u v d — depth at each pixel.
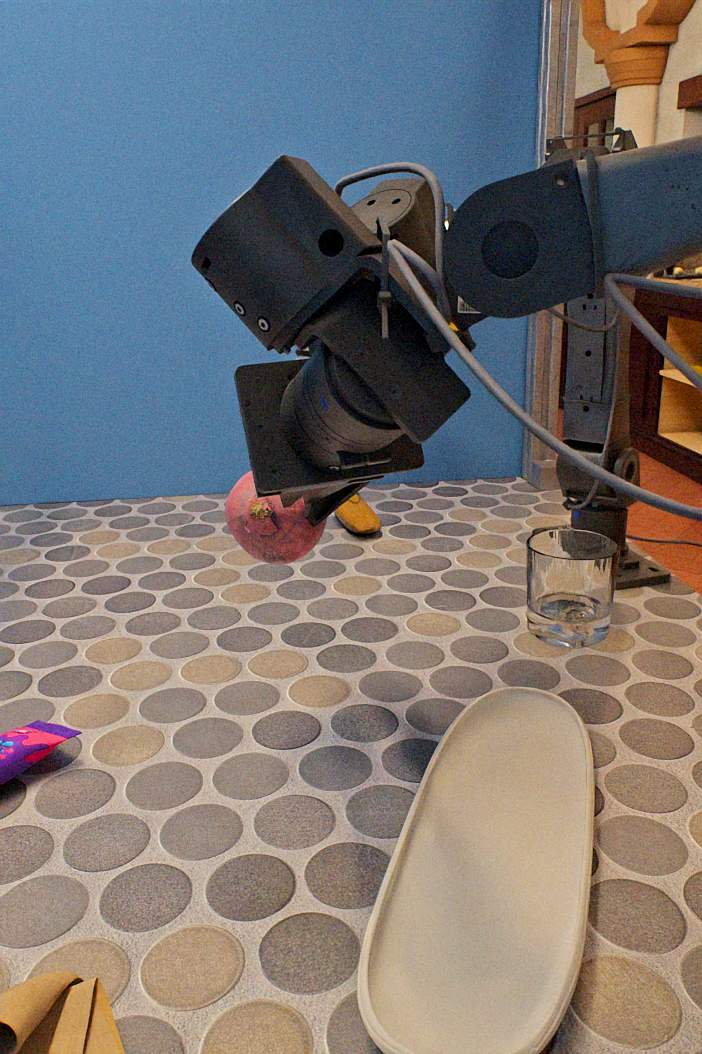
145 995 0.452
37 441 1.265
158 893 0.522
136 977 0.463
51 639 0.856
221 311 1.241
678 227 0.353
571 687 0.745
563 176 0.405
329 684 0.759
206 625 0.879
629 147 0.814
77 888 0.528
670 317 4.367
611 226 0.358
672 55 5.372
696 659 0.788
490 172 1.229
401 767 0.639
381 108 1.185
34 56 1.114
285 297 0.396
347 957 0.473
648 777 0.621
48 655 0.823
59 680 0.776
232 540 1.121
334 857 0.549
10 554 1.089
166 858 0.551
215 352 1.258
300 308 0.396
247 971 0.466
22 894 0.524
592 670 0.773
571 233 0.365
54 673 0.789
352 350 0.399
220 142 1.173
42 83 1.124
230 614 0.903
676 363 0.341
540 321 1.264
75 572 1.026
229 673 0.782
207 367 1.263
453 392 0.412
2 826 0.585
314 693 0.745
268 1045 0.423
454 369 1.311
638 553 1.046
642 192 0.352
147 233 1.197
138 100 1.145
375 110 1.185
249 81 1.154
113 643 0.844
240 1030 0.431
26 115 1.133
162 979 0.462
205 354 1.257
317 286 0.394
